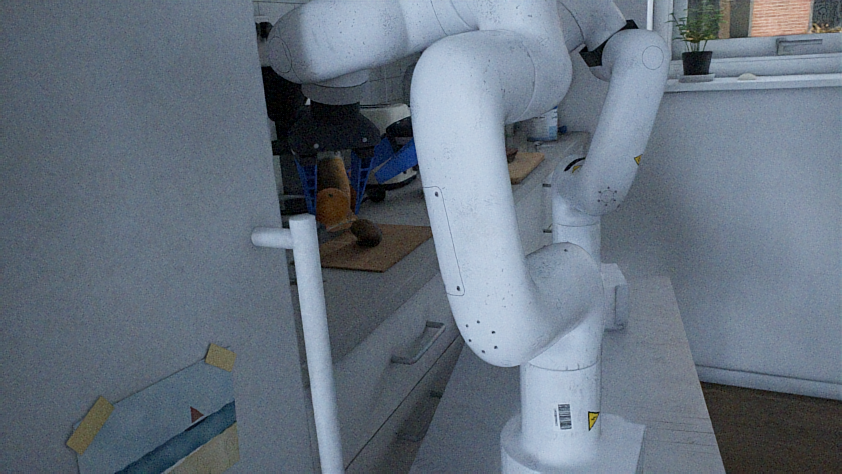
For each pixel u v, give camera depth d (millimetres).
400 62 2236
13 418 375
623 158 916
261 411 588
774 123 2000
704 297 2237
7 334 369
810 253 2063
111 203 428
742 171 2075
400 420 988
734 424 2053
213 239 519
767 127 2011
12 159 366
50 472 399
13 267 370
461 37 492
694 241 2197
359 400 864
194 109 492
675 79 2246
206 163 507
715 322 2246
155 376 471
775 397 2184
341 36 600
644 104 898
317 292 553
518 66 506
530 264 560
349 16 588
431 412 1101
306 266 544
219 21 511
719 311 2230
